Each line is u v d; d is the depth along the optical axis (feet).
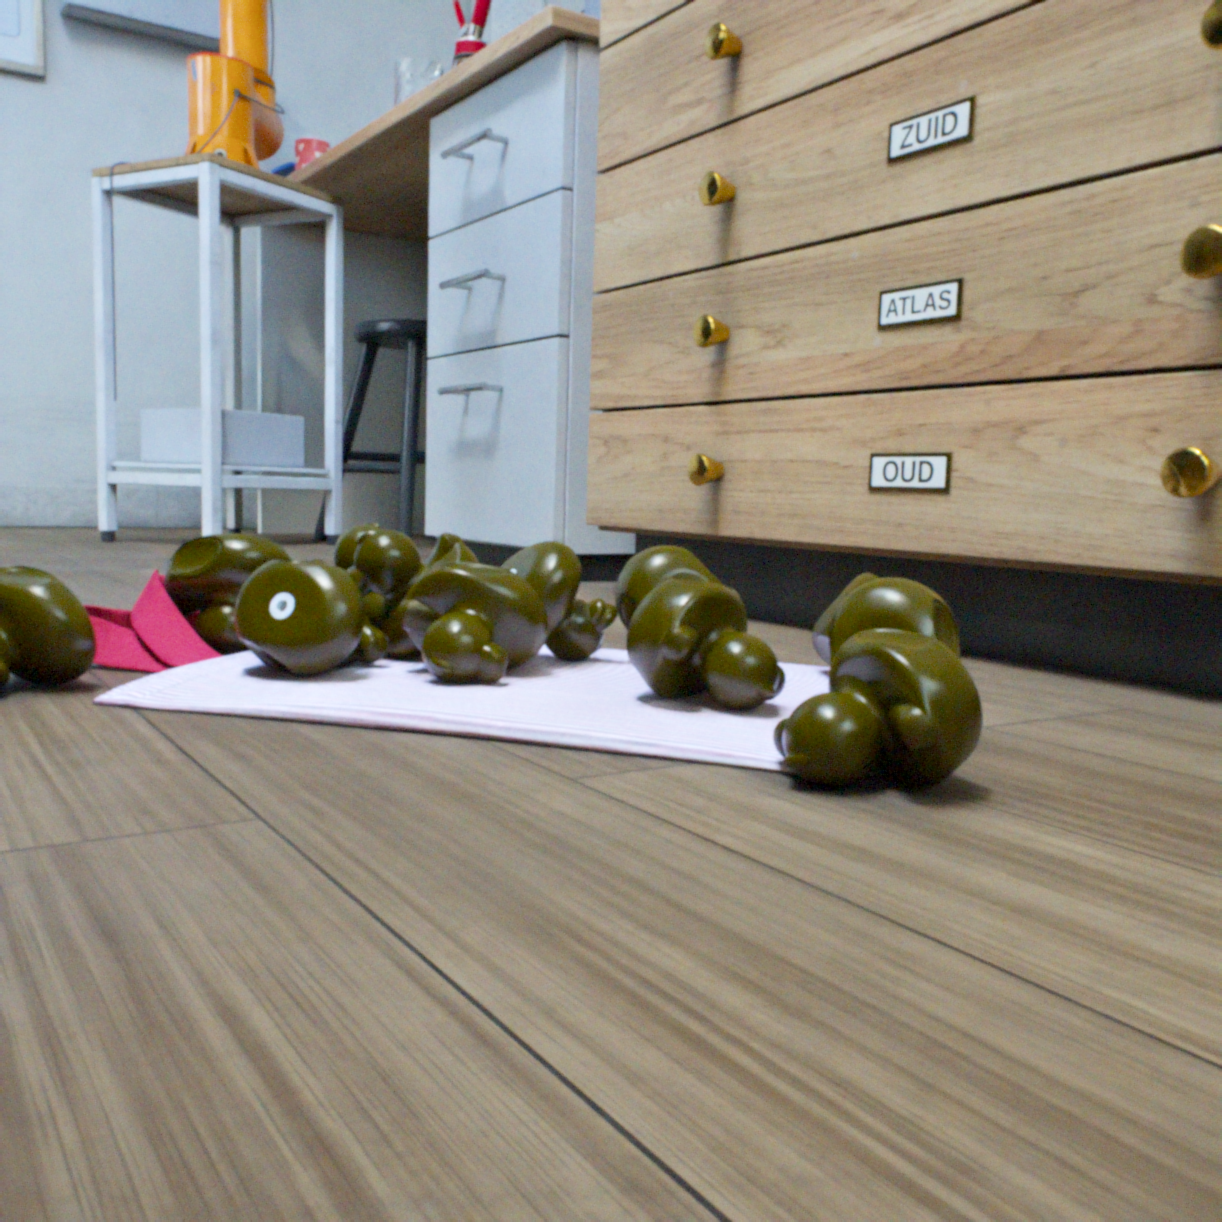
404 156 6.937
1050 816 1.631
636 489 4.333
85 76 8.641
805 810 1.619
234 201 7.483
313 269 8.947
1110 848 1.490
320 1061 0.882
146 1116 0.802
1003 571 3.201
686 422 4.061
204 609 2.648
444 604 2.367
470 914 1.189
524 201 5.357
